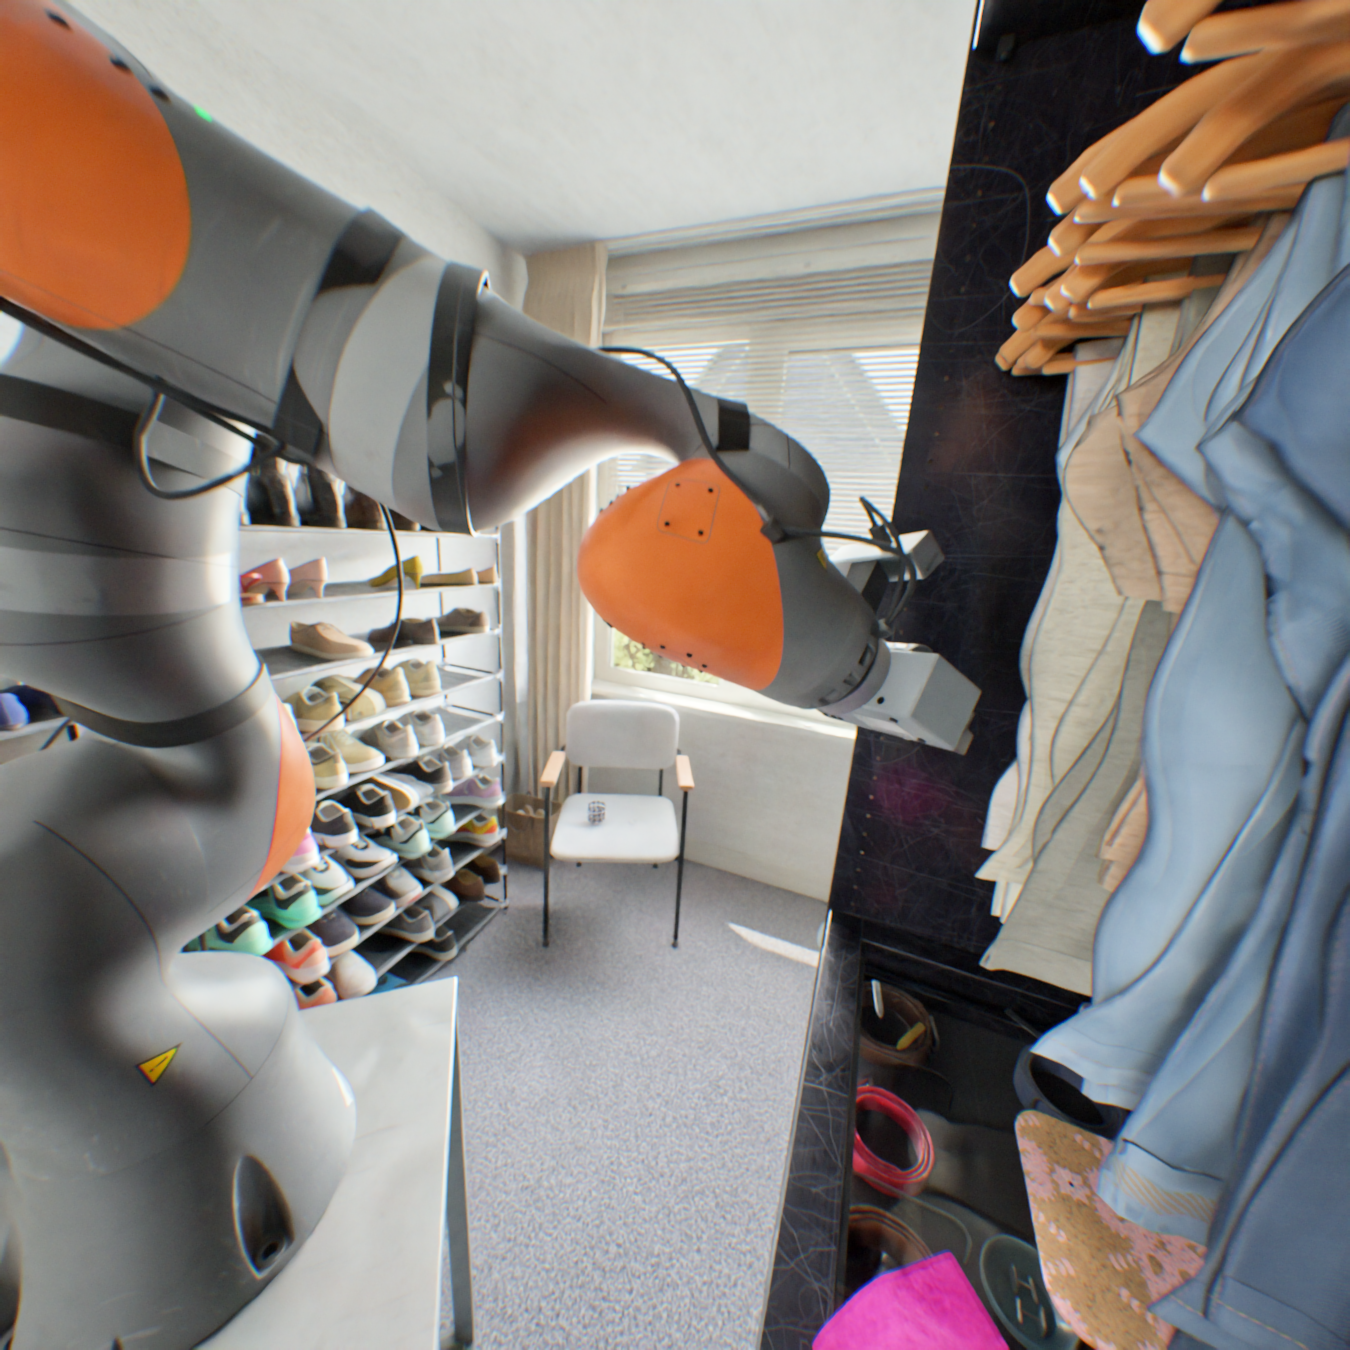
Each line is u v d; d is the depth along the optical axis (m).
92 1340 0.361
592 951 1.946
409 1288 0.421
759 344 1.897
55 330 0.212
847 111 1.288
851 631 0.331
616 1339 1.017
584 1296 1.071
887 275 1.743
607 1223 1.186
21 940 0.293
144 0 1.047
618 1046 1.594
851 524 1.910
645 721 2.124
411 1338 0.396
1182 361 0.314
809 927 2.142
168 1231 0.378
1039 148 0.561
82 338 0.288
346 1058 0.596
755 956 1.974
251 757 0.387
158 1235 0.375
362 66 1.253
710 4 1.052
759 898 2.295
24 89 0.181
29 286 0.208
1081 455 0.400
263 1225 0.434
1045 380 0.600
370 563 1.695
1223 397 0.283
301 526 1.293
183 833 0.352
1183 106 0.286
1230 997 0.286
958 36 1.083
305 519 1.243
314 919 1.310
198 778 0.366
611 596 0.291
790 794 2.273
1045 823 0.485
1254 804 0.296
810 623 0.313
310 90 1.336
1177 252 0.349
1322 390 0.204
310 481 1.203
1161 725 0.307
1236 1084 0.299
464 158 1.548
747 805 2.364
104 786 0.333
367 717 1.375
